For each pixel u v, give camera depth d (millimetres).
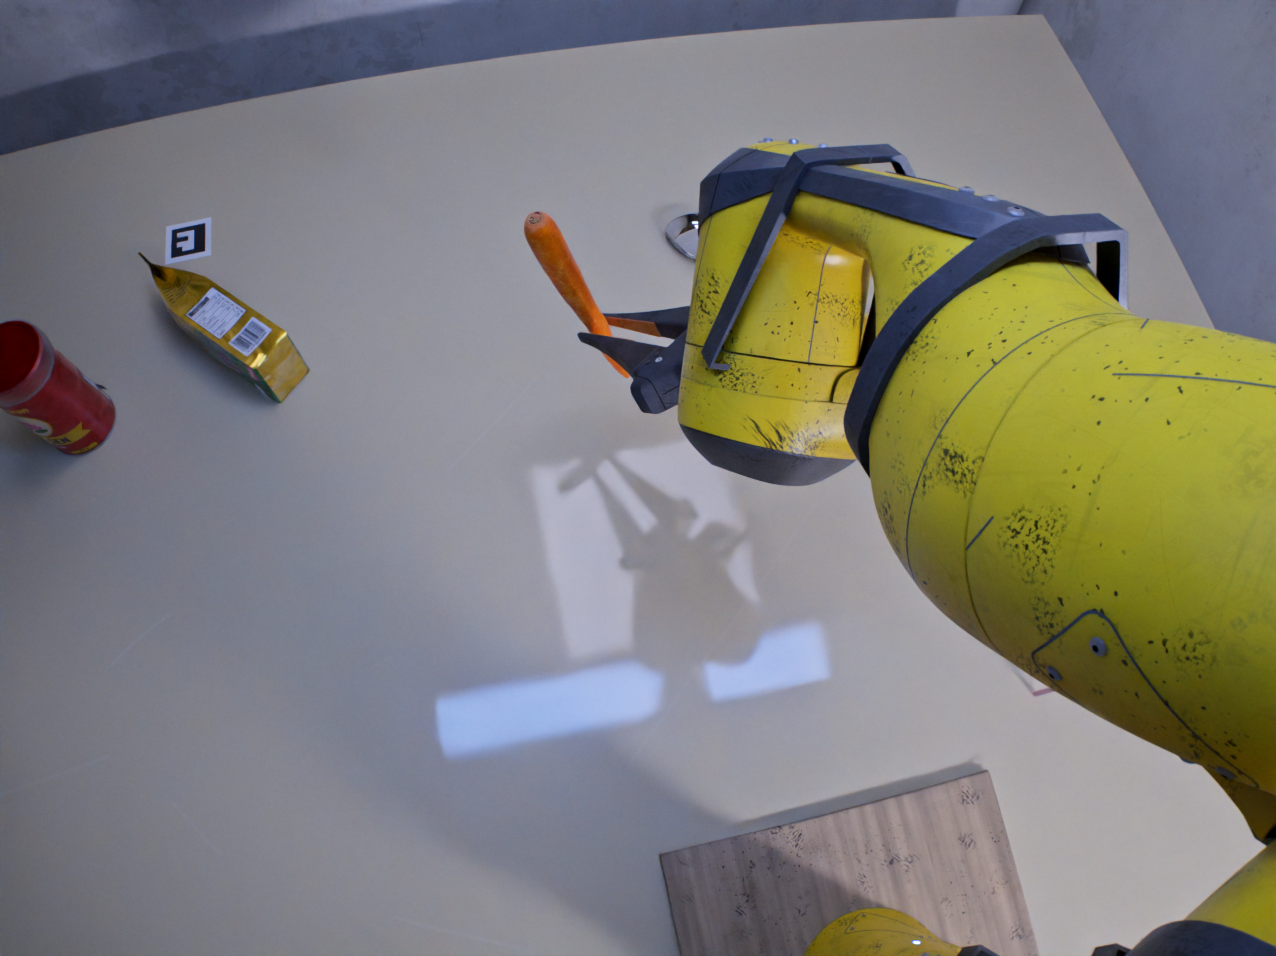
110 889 703
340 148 1006
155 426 866
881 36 1121
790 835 746
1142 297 988
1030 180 1043
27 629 782
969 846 747
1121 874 751
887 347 274
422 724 775
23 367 721
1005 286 253
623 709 790
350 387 892
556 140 1023
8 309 908
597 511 857
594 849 744
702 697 797
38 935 682
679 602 828
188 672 779
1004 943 717
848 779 776
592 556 840
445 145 1013
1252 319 1102
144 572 810
